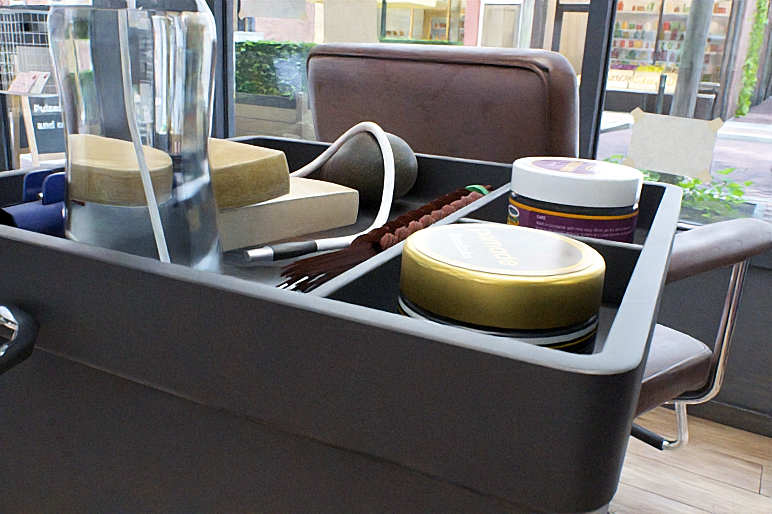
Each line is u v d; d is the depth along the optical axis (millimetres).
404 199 599
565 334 265
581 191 405
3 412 350
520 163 442
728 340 998
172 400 289
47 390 328
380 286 310
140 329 269
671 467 1575
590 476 203
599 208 459
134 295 265
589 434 199
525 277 256
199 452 290
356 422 232
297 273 323
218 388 258
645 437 1449
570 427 198
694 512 1416
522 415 204
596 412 196
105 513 332
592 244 363
